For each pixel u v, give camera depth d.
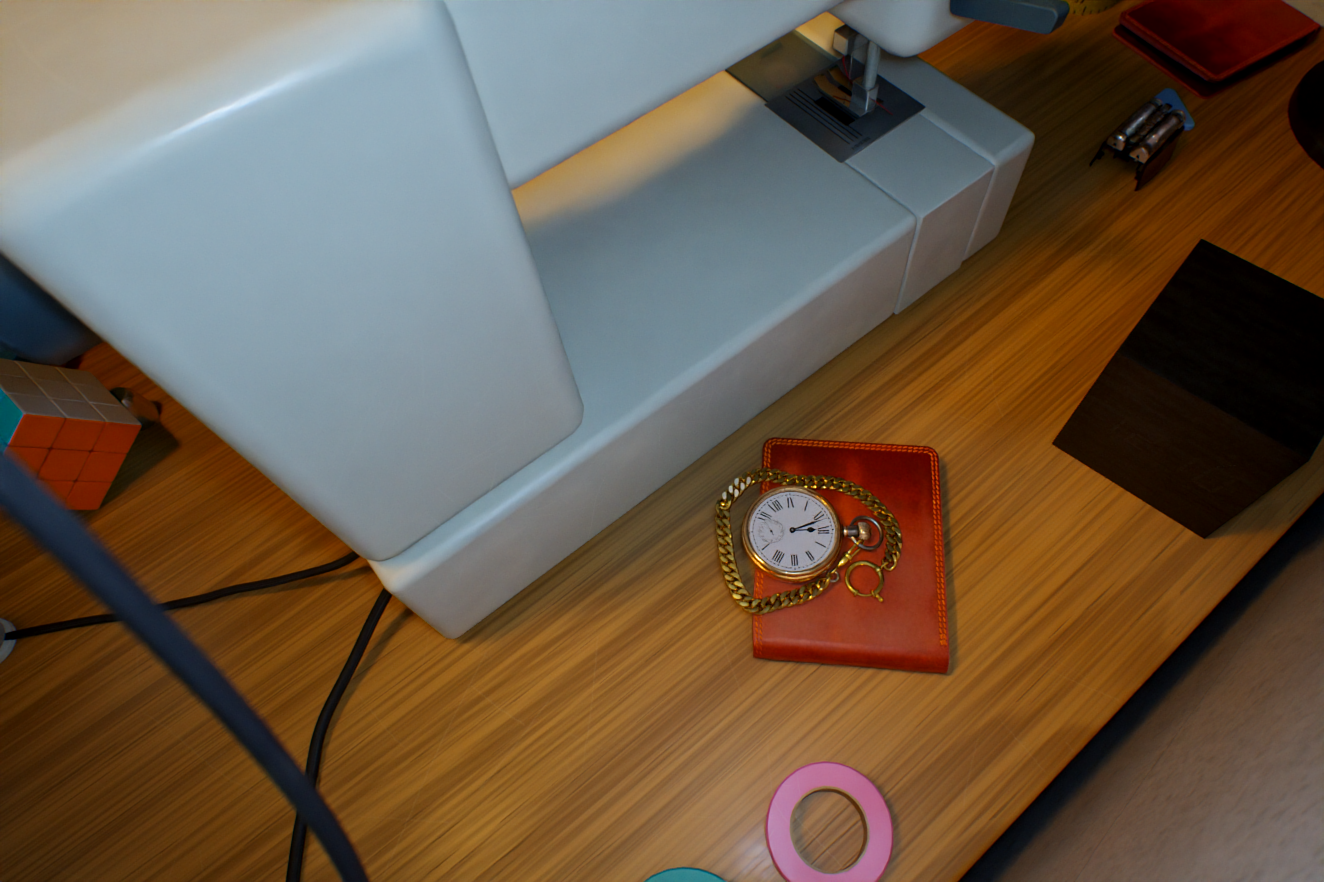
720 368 0.372
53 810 0.362
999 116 0.437
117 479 0.443
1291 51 0.578
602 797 0.357
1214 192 0.520
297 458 0.245
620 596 0.402
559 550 0.393
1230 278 0.377
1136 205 0.516
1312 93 0.542
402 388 0.255
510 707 0.377
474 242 0.233
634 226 0.406
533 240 0.404
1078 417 0.406
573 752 0.367
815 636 0.373
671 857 0.345
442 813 0.356
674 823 0.351
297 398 0.229
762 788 0.357
